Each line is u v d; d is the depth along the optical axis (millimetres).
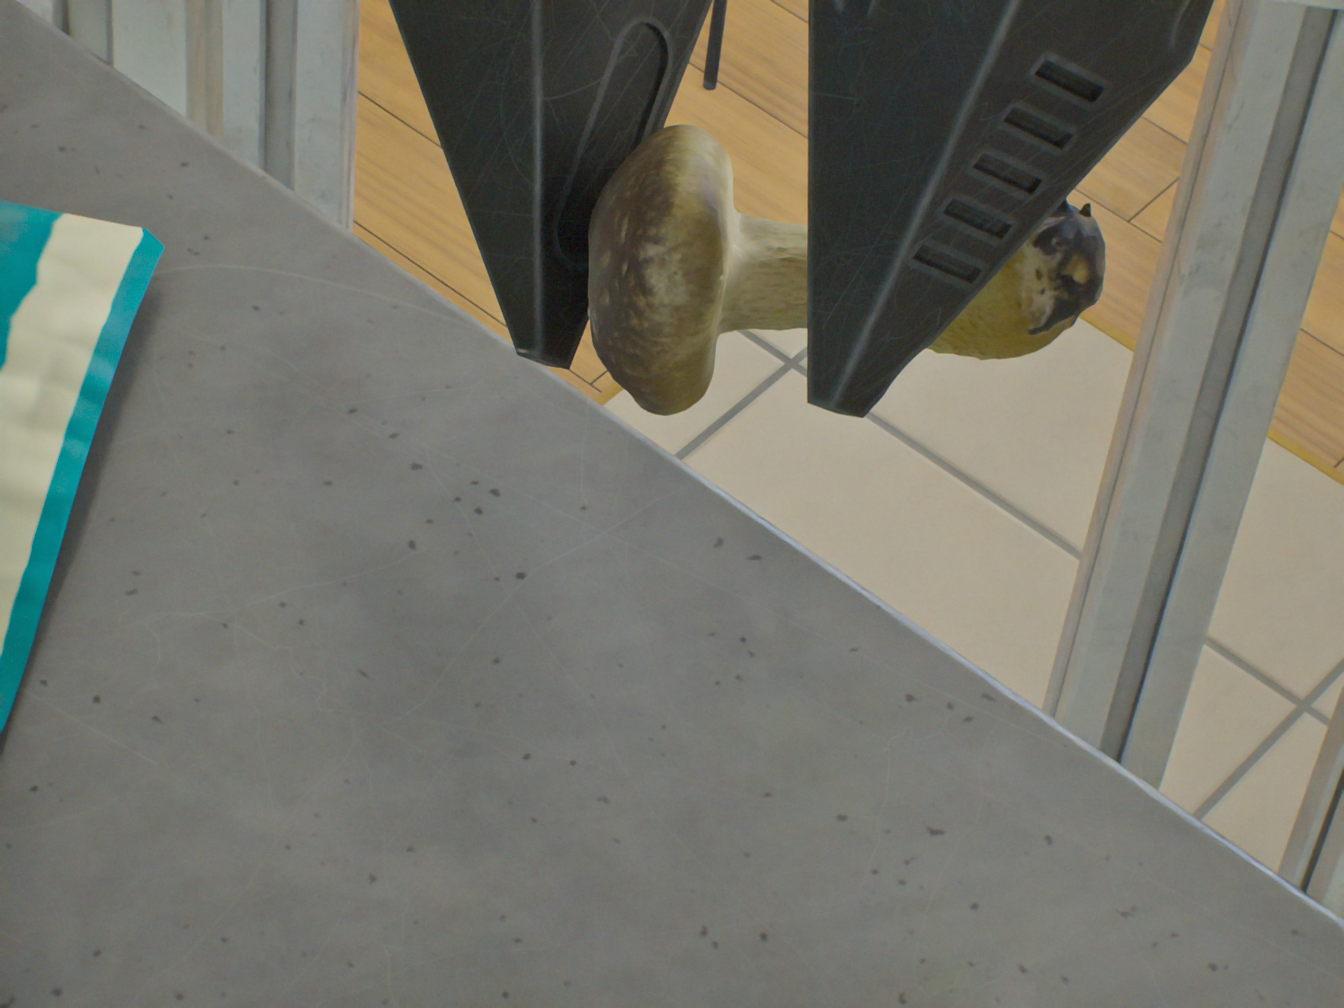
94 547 473
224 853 443
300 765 453
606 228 412
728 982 437
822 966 439
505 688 464
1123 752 1281
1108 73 383
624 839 449
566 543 481
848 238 392
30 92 529
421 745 456
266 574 473
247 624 467
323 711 459
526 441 492
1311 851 854
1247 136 1068
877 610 477
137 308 495
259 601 470
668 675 467
